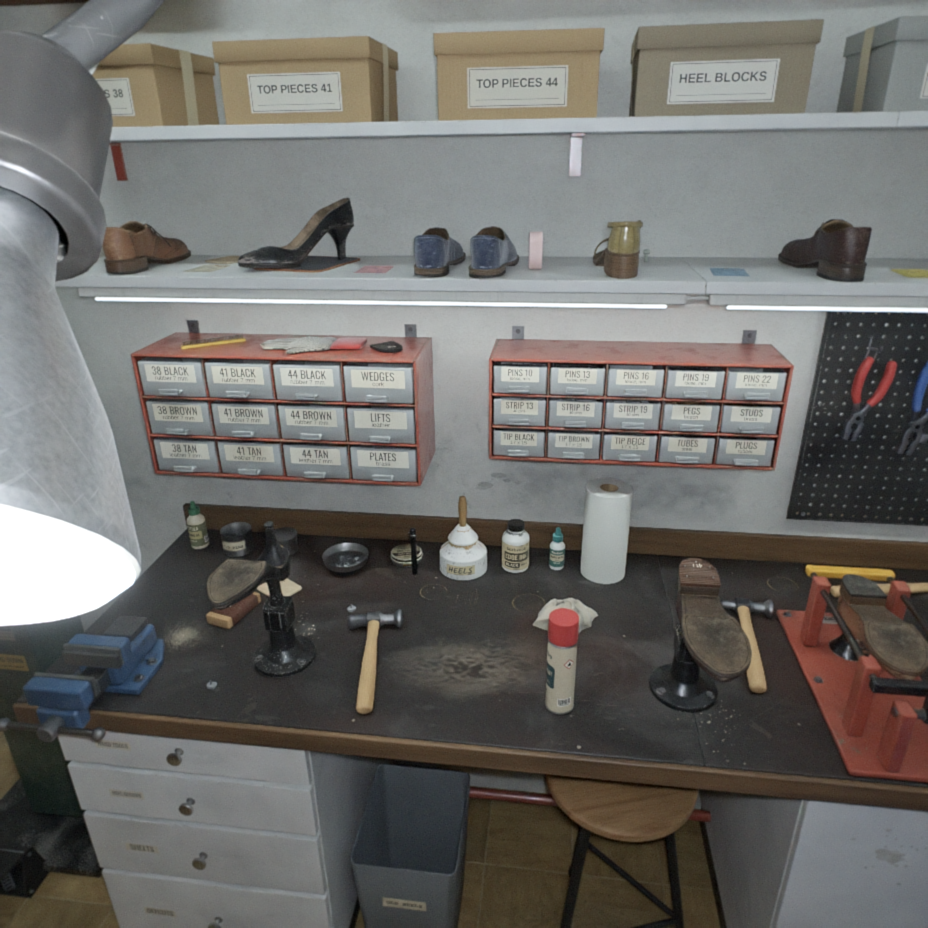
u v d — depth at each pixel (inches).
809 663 54.03
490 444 60.62
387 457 61.27
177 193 62.21
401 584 65.41
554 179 57.65
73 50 8.54
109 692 52.85
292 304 64.90
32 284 6.80
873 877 50.06
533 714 50.21
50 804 81.49
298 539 73.23
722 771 45.49
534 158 57.22
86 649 51.30
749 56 44.32
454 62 46.56
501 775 85.19
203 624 60.29
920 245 56.02
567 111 47.07
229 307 65.83
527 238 59.79
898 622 49.91
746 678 53.29
